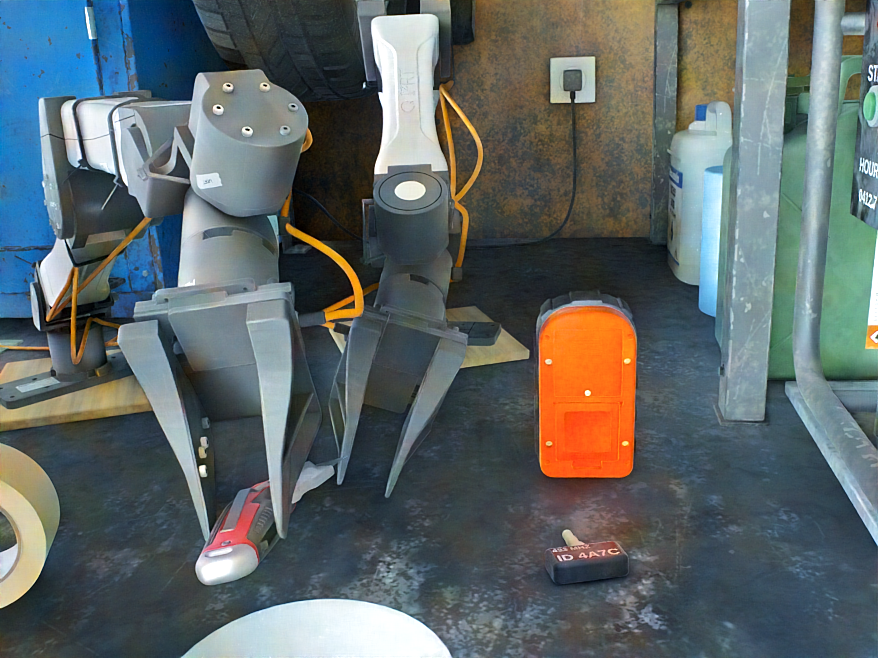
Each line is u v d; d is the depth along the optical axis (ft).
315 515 2.397
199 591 2.066
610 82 5.446
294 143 1.500
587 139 5.573
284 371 1.438
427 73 2.677
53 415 3.074
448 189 2.511
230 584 2.090
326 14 3.442
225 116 1.476
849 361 3.105
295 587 2.069
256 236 1.628
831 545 2.131
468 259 5.294
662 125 5.247
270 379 1.441
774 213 2.620
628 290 4.471
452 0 5.215
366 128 5.752
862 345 3.081
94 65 3.731
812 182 2.492
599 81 5.454
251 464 2.719
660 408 3.001
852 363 3.106
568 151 5.613
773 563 2.071
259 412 1.651
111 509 2.470
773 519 2.264
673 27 5.069
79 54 3.725
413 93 2.639
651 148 5.533
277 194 1.577
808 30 5.187
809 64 5.244
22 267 4.092
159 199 1.732
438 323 2.100
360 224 5.957
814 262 2.552
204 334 1.447
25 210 3.986
